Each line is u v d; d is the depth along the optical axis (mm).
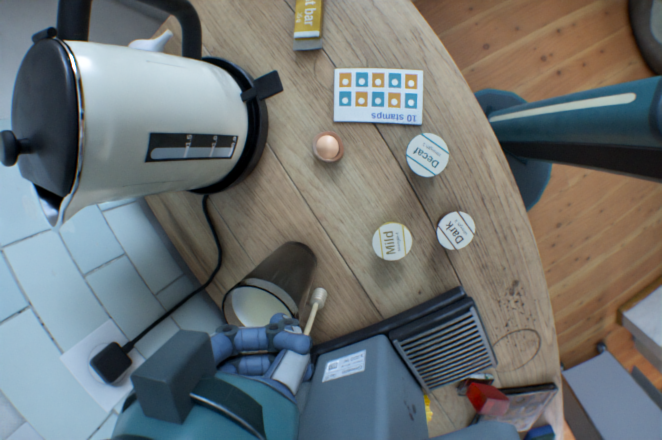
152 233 362
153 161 163
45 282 187
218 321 394
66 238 231
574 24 693
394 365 273
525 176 782
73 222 247
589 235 974
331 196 303
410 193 283
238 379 84
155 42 246
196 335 81
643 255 899
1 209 163
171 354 67
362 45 243
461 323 265
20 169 113
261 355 142
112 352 207
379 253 282
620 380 825
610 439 619
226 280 375
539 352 310
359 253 318
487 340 271
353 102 263
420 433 231
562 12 692
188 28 202
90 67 100
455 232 257
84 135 104
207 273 379
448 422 392
